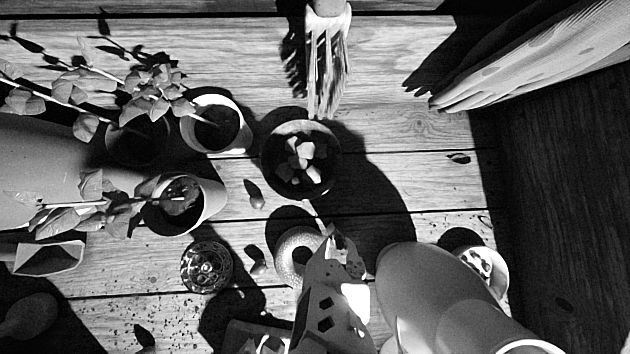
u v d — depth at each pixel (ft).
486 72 0.476
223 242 0.887
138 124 0.726
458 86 0.560
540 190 0.806
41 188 0.554
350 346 0.316
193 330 0.841
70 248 0.835
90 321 0.830
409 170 0.955
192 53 0.553
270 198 0.918
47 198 0.577
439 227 0.926
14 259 0.770
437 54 0.603
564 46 0.374
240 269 0.876
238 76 0.682
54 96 0.449
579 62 0.441
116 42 0.499
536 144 0.814
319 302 0.369
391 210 0.929
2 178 0.478
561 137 0.732
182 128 0.689
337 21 0.380
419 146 0.970
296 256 0.890
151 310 0.845
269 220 0.907
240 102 0.903
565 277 0.736
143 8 0.500
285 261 0.788
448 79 0.655
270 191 0.922
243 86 0.754
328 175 0.914
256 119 0.960
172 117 0.947
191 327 0.842
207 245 0.866
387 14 0.550
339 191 0.932
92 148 0.702
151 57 0.562
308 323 0.315
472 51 0.532
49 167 0.566
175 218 0.695
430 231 0.922
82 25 0.467
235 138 0.681
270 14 0.534
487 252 0.881
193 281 0.850
